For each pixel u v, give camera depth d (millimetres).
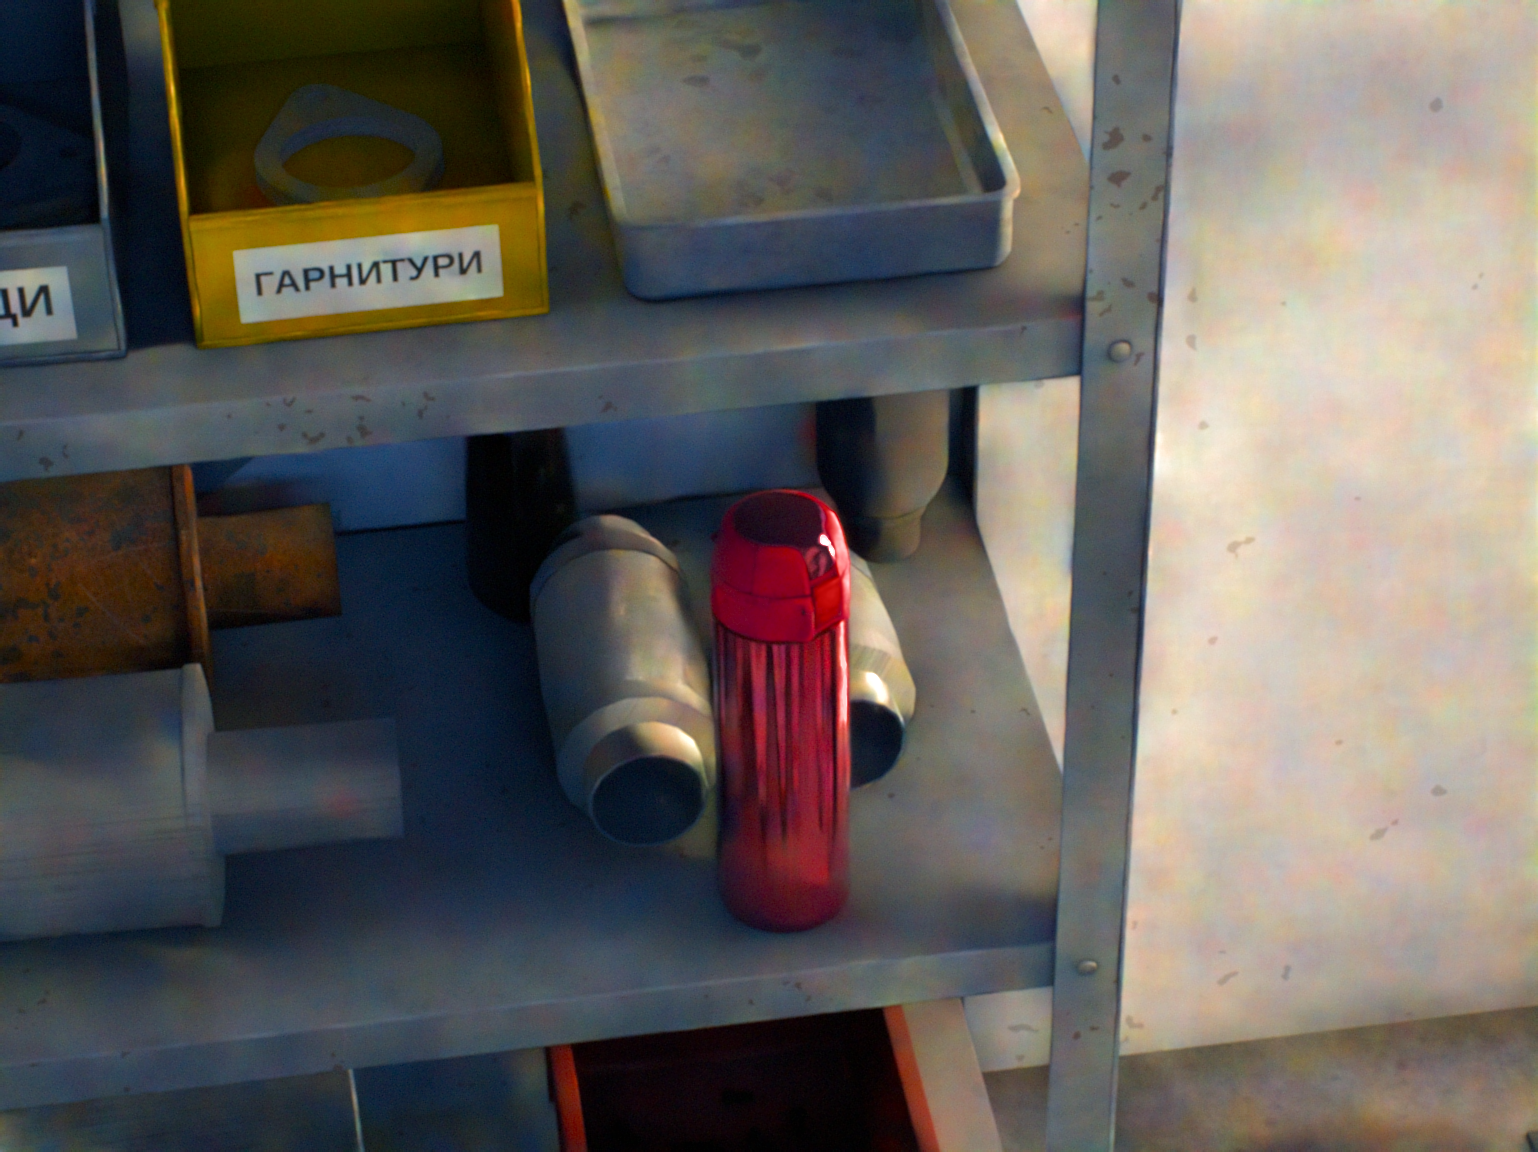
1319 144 2025
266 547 1903
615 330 1565
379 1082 2248
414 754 1904
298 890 1822
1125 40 1484
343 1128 2018
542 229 1549
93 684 1759
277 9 1730
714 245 1566
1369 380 2127
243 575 1900
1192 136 2009
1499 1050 2427
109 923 1754
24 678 1871
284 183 1647
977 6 1788
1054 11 1949
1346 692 2268
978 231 1582
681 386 1556
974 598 2003
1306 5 1971
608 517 1951
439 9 1745
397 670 1960
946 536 2049
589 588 1885
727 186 1652
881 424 1954
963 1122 2215
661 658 1841
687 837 1849
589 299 1584
